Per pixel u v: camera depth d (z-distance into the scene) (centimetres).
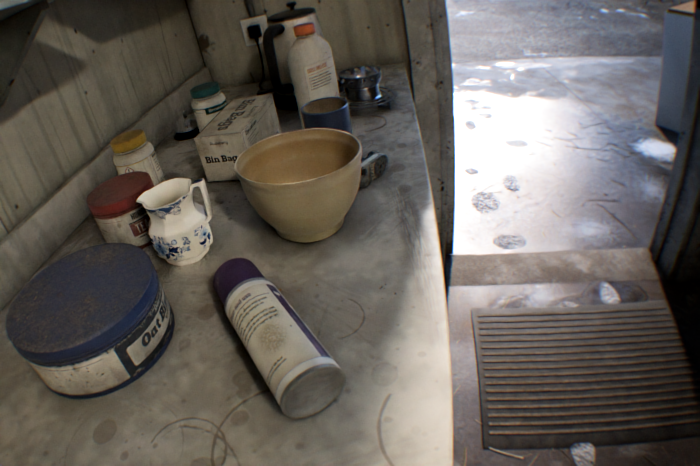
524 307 130.5
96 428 38.9
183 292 53.4
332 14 112.0
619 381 92.1
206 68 132.1
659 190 145.1
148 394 41.1
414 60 109.4
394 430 30.2
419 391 32.3
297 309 45.2
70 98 79.5
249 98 84.7
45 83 73.4
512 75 312.6
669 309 100.0
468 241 169.1
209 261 57.4
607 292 118.7
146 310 42.9
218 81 137.3
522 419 98.8
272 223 53.1
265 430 34.1
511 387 108.5
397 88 93.6
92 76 85.4
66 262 52.6
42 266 69.7
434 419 29.7
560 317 120.2
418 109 117.2
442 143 121.5
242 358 41.7
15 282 64.5
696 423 68.3
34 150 71.2
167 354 45.1
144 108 103.1
